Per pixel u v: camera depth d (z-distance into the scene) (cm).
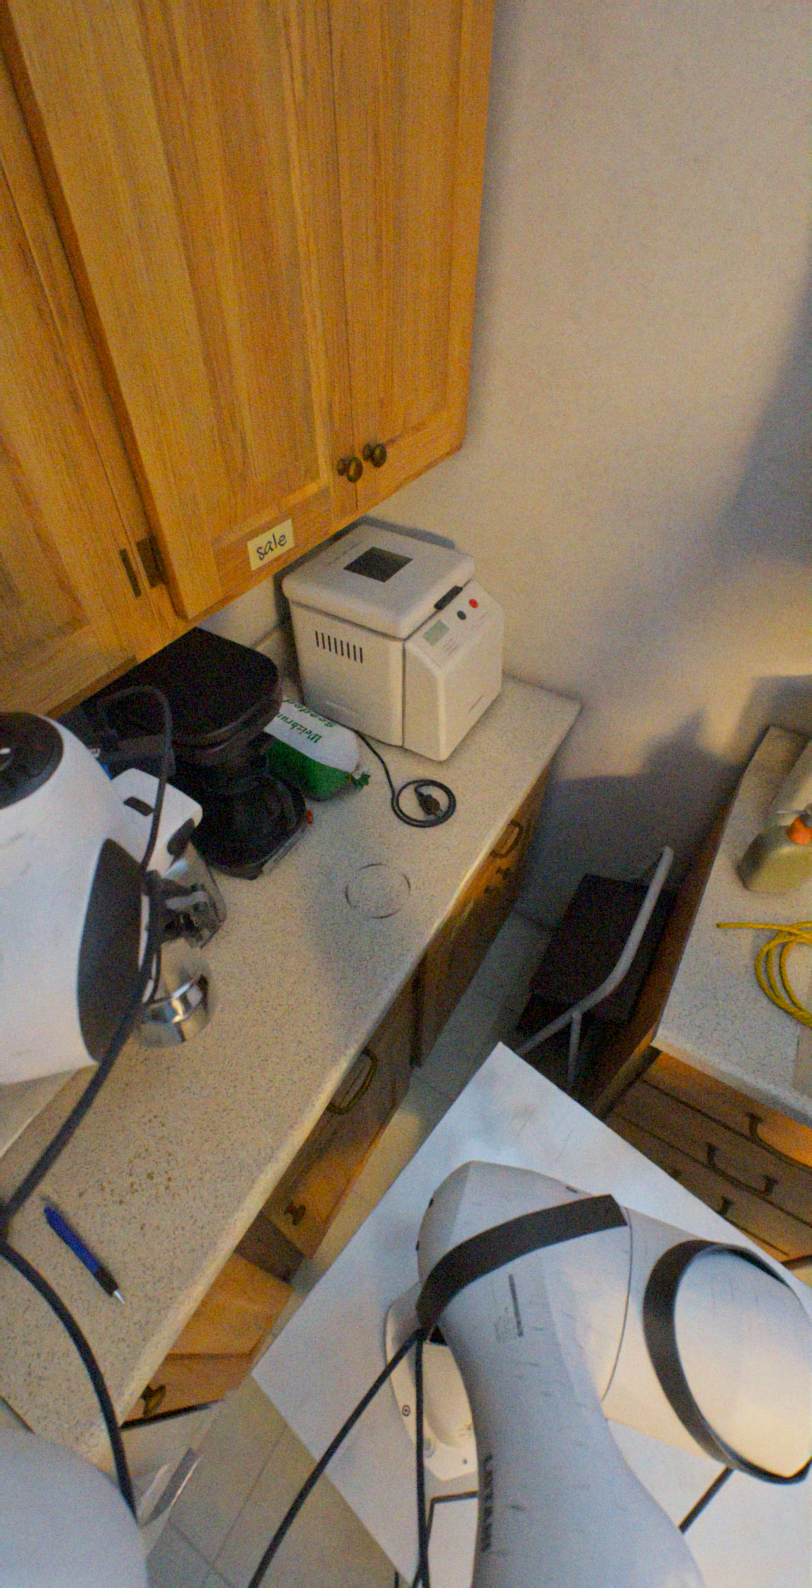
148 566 66.1
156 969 35.4
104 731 50.8
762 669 113.0
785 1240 117.2
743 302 83.0
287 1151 78.5
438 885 105.4
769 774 123.0
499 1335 36.0
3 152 43.0
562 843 172.1
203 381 61.3
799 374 84.7
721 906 103.5
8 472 49.9
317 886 104.8
